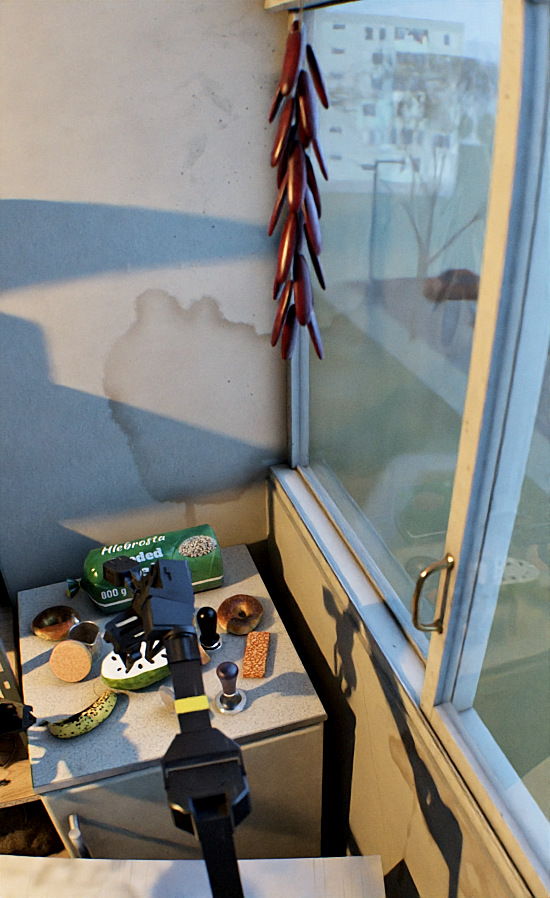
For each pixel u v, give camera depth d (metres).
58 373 1.310
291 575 1.609
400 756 1.178
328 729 1.601
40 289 1.191
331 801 1.737
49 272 1.178
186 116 1.079
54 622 1.463
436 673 1.005
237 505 1.666
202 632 1.398
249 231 1.268
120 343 1.320
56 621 1.462
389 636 1.215
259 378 1.480
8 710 1.126
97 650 1.376
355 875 1.212
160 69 0.999
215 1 0.930
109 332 1.298
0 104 0.927
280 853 1.587
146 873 1.196
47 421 1.363
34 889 1.152
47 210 1.101
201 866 1.213
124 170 1.107
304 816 1.519
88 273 1.208
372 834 1.449
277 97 0.779
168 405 1.443
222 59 1.023
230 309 1.359
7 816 1.710
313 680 1.631
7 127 0.965
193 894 1.171
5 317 1.197
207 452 1.548
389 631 1.224
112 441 1.447
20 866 1.184
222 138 1.130
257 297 1.363
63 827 1.257
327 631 1.430
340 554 1.382
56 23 0.853
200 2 0.923
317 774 1.432
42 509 1.481
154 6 0.900
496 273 0.644
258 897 1.173
